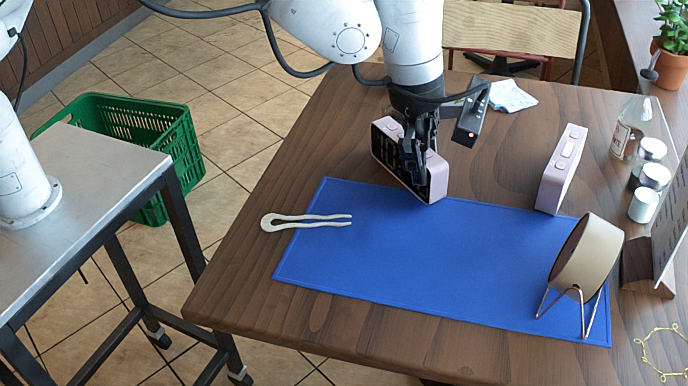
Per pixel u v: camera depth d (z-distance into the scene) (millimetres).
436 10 601
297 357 1427
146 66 2843
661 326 592
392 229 747
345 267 697
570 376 555
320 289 671
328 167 863
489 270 679
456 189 806
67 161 875
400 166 809
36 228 747
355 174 846
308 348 618
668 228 596
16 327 650
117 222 792
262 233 755
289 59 2787
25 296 654
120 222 798
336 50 554
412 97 631
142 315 1331
